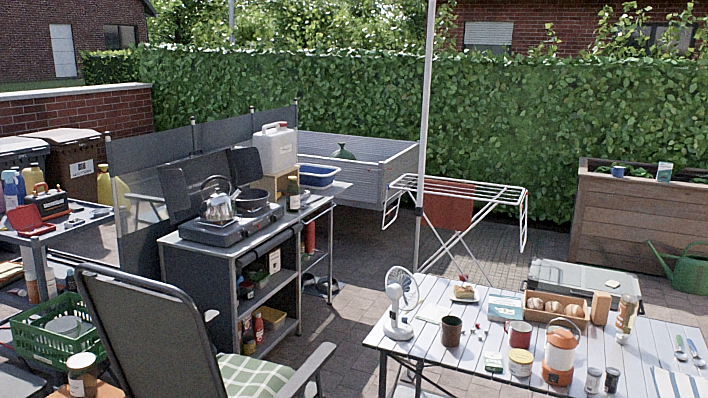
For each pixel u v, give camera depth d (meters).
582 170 4.347
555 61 4.879
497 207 5.463
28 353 2.273
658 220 4.122
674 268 4.037
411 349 1.904
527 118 5.127
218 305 2.599
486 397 2.743
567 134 5.003
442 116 5.461
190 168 2.786
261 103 6.307
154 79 6.819
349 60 5.686
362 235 4.993
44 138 4.543
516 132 5.204
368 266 4.308
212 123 3.013
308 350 3.119
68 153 4.643
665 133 4.651
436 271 4.245
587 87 4.814
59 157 4.589
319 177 3.531
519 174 5.299
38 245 2.378
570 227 5.072
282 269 3.154
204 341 1.383
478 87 5.210
